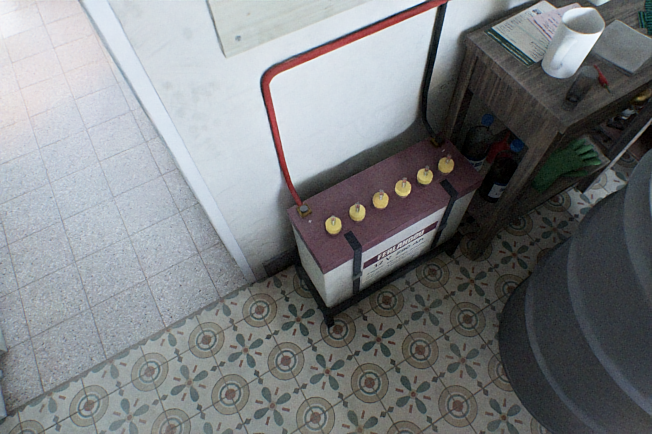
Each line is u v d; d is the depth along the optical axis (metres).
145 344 1.470
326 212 1.139
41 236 1.675
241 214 1.184
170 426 1.348
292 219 1.131
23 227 1.695
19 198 1.760
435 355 1.442
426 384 1.398
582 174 1.505
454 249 1.574
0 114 1.981
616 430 1.031
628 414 0.937
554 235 1.650
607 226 0.893
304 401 1.378
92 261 1.622
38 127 1.941
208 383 1.407
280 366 1.431
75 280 1.586
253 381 1.409
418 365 1.427
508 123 1.095
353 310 1.519
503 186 1.375
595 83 0.970
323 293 1.308
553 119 0.936
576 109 0.934
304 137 1.068
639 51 1.007
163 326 1.500
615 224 0.859
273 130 0.960
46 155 1.865
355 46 0.919
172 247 1.646
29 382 1.415
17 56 2.166
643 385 0.836
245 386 1.402
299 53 0.852
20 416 1.366
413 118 1.275
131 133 1.918
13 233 1.683
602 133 1.884
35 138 1.912
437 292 1.547
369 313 1.513
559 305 1.049
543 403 1.248
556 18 1.073
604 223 0.916
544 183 1.471
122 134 1.916
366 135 1.211
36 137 1.914
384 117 1.188
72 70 2.114
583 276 0.947
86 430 1.344
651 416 0.848
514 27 1.062
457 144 1.583
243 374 1.420
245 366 1.432
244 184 1.086
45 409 1.375
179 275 1.590
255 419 1.354
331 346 1.460
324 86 0.964
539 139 1.015
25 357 1.454
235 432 1.337
